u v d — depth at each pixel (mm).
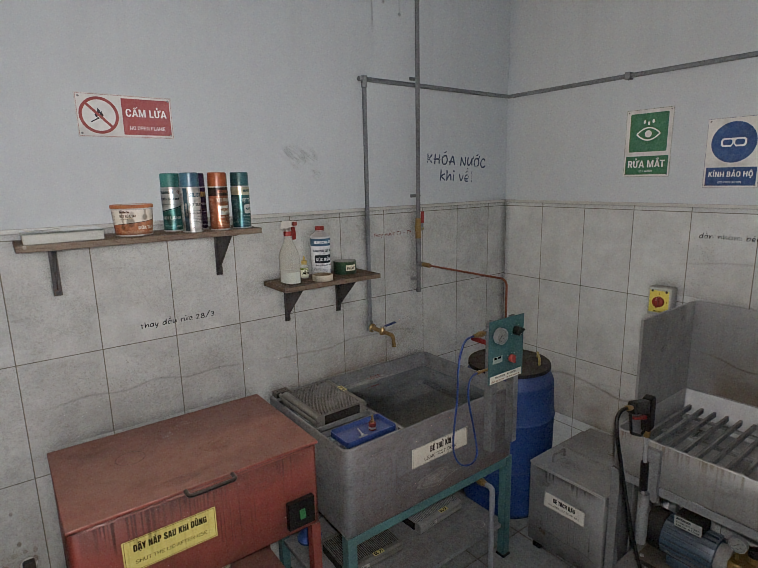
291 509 1688
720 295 2133
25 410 1661
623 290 2465
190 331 1952
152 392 1899
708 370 2193
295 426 1834
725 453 1876
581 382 2720
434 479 2014
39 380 1672
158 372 1901
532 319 2919
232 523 1586
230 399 2094
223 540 1576
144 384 1877
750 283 2041
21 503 1693
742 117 1991
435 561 2151
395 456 1864
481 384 2392
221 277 1995
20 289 1604
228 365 2067
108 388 1804
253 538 1640
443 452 2023
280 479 1670
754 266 2022
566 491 2248
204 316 1974
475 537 2289
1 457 1640
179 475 1542
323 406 1990
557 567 2329
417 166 2471
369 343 2498
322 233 2136
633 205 2366
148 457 1646
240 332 2077
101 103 1669
